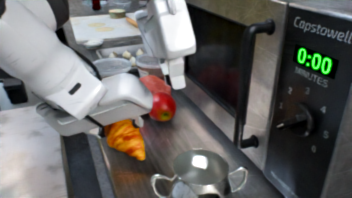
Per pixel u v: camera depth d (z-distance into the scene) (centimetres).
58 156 70.6
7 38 38.3
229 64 62.0
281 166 48.2
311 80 39.3
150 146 64.2
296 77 41.7
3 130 80.7
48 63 42.8
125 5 237.3
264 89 48.9
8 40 38.4
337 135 37.0
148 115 75.9
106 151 62.8
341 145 37.3
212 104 67.3
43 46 41.5
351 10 35.4
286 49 42.6
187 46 34.4
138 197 51.3
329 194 41.0
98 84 44.4
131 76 51.5
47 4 48.8
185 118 74.5
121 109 52.9
